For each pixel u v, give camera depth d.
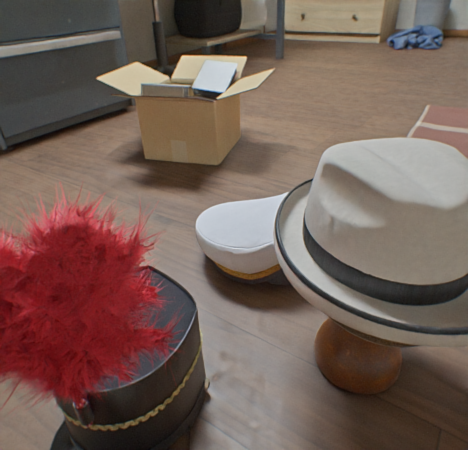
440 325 0.347
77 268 0.260
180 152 1.200
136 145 1.357
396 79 2.023
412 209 0.337
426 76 2.051
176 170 1.167
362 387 0.516
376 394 0.525
